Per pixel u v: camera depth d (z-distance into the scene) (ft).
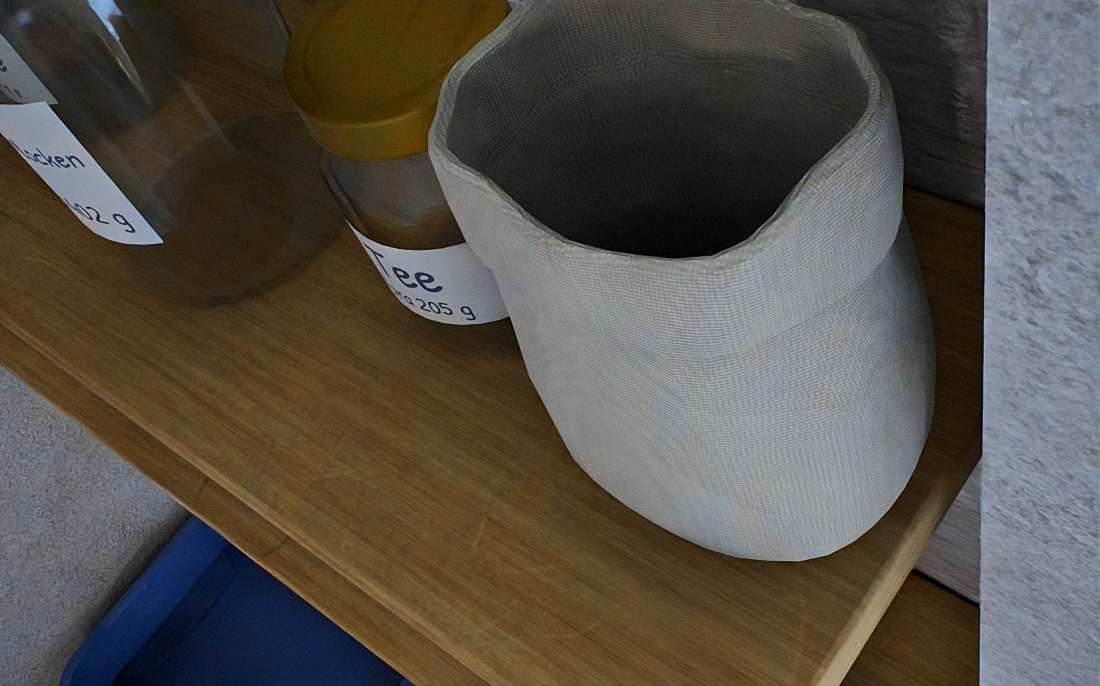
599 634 1.102
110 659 4.070
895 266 0.874
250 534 2.568
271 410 1.352
